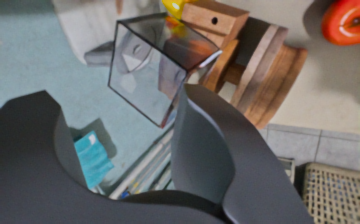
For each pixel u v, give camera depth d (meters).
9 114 0.067
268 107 0.217
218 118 0.075
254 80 0.200
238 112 0.082
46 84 0.699
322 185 1.103
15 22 0.604
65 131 0.073
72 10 0.686
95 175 0.814
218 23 0.219
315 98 0.305
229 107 0.085
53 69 0.714
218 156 0.069
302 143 1.251
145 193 0.058
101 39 0.784
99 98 0.897
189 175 0.104
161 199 0.056
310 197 1.054
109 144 0.978
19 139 0.055
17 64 0.620
